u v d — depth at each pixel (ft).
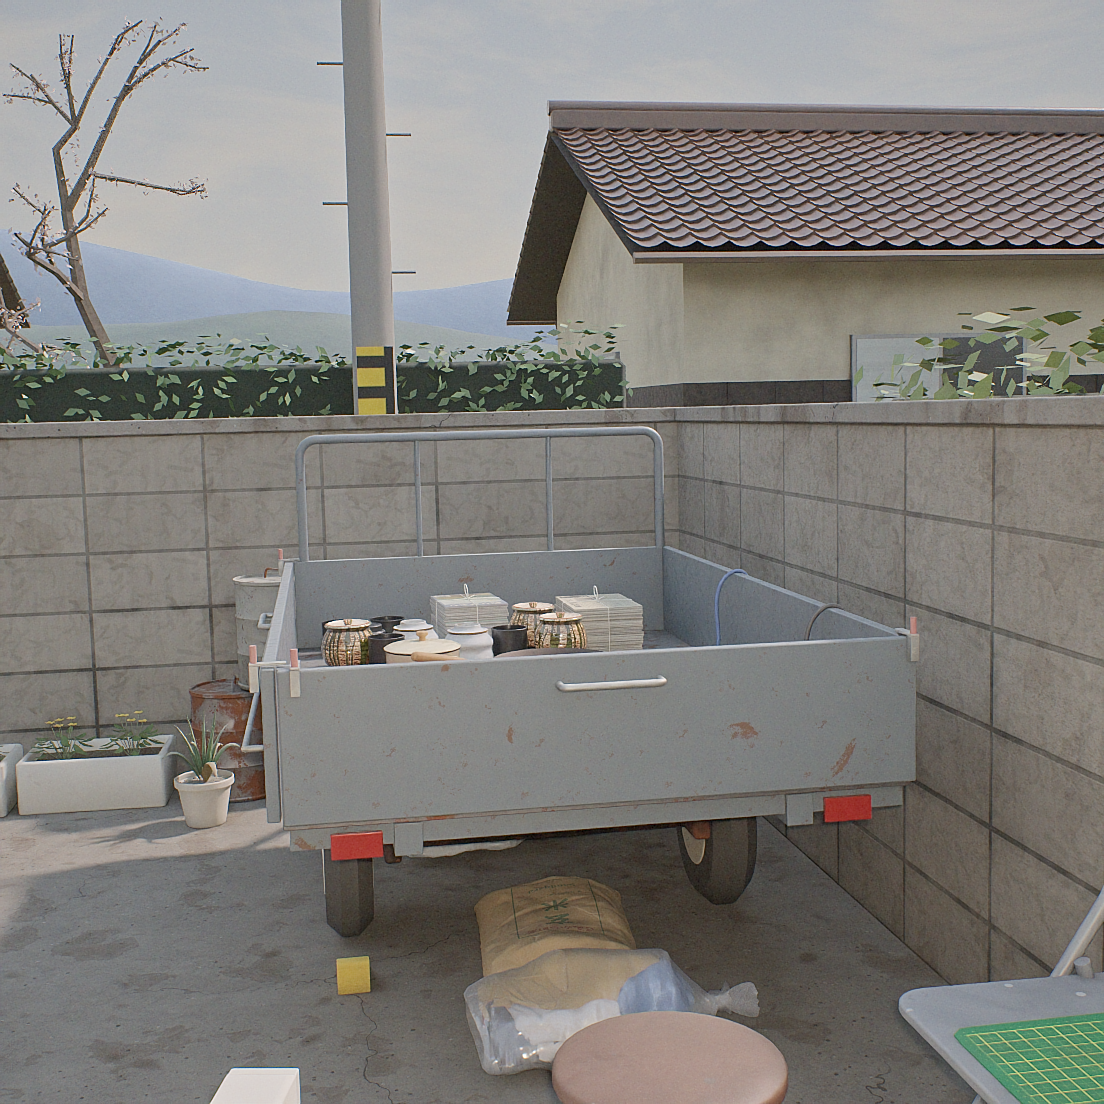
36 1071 8.550
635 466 16.039
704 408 14.740
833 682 8.008
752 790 7.989
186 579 15.296
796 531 12.177
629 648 12.571
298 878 12.012
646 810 8.018
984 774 8.852
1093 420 7.353
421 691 7.600
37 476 14.921
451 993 9.551
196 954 10.359
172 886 11.885
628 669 7.790
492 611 12.455
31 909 11.406
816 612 9.287
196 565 15.300
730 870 10.555
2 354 31.070
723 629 11.717
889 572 10.209
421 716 7.614
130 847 13.002
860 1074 8.255
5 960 10.334
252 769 14.447
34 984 9.878
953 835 9.332
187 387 29.898
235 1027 9.100
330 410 30.465
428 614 13.363
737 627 11.315
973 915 9.086
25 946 10.601
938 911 9.614
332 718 7.531
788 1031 8.845
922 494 9.594
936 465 9.358
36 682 15.131
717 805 8.090
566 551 13.535
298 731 7.507
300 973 9.958
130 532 15.144
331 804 7.577
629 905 11.162
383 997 9.513
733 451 13.933
